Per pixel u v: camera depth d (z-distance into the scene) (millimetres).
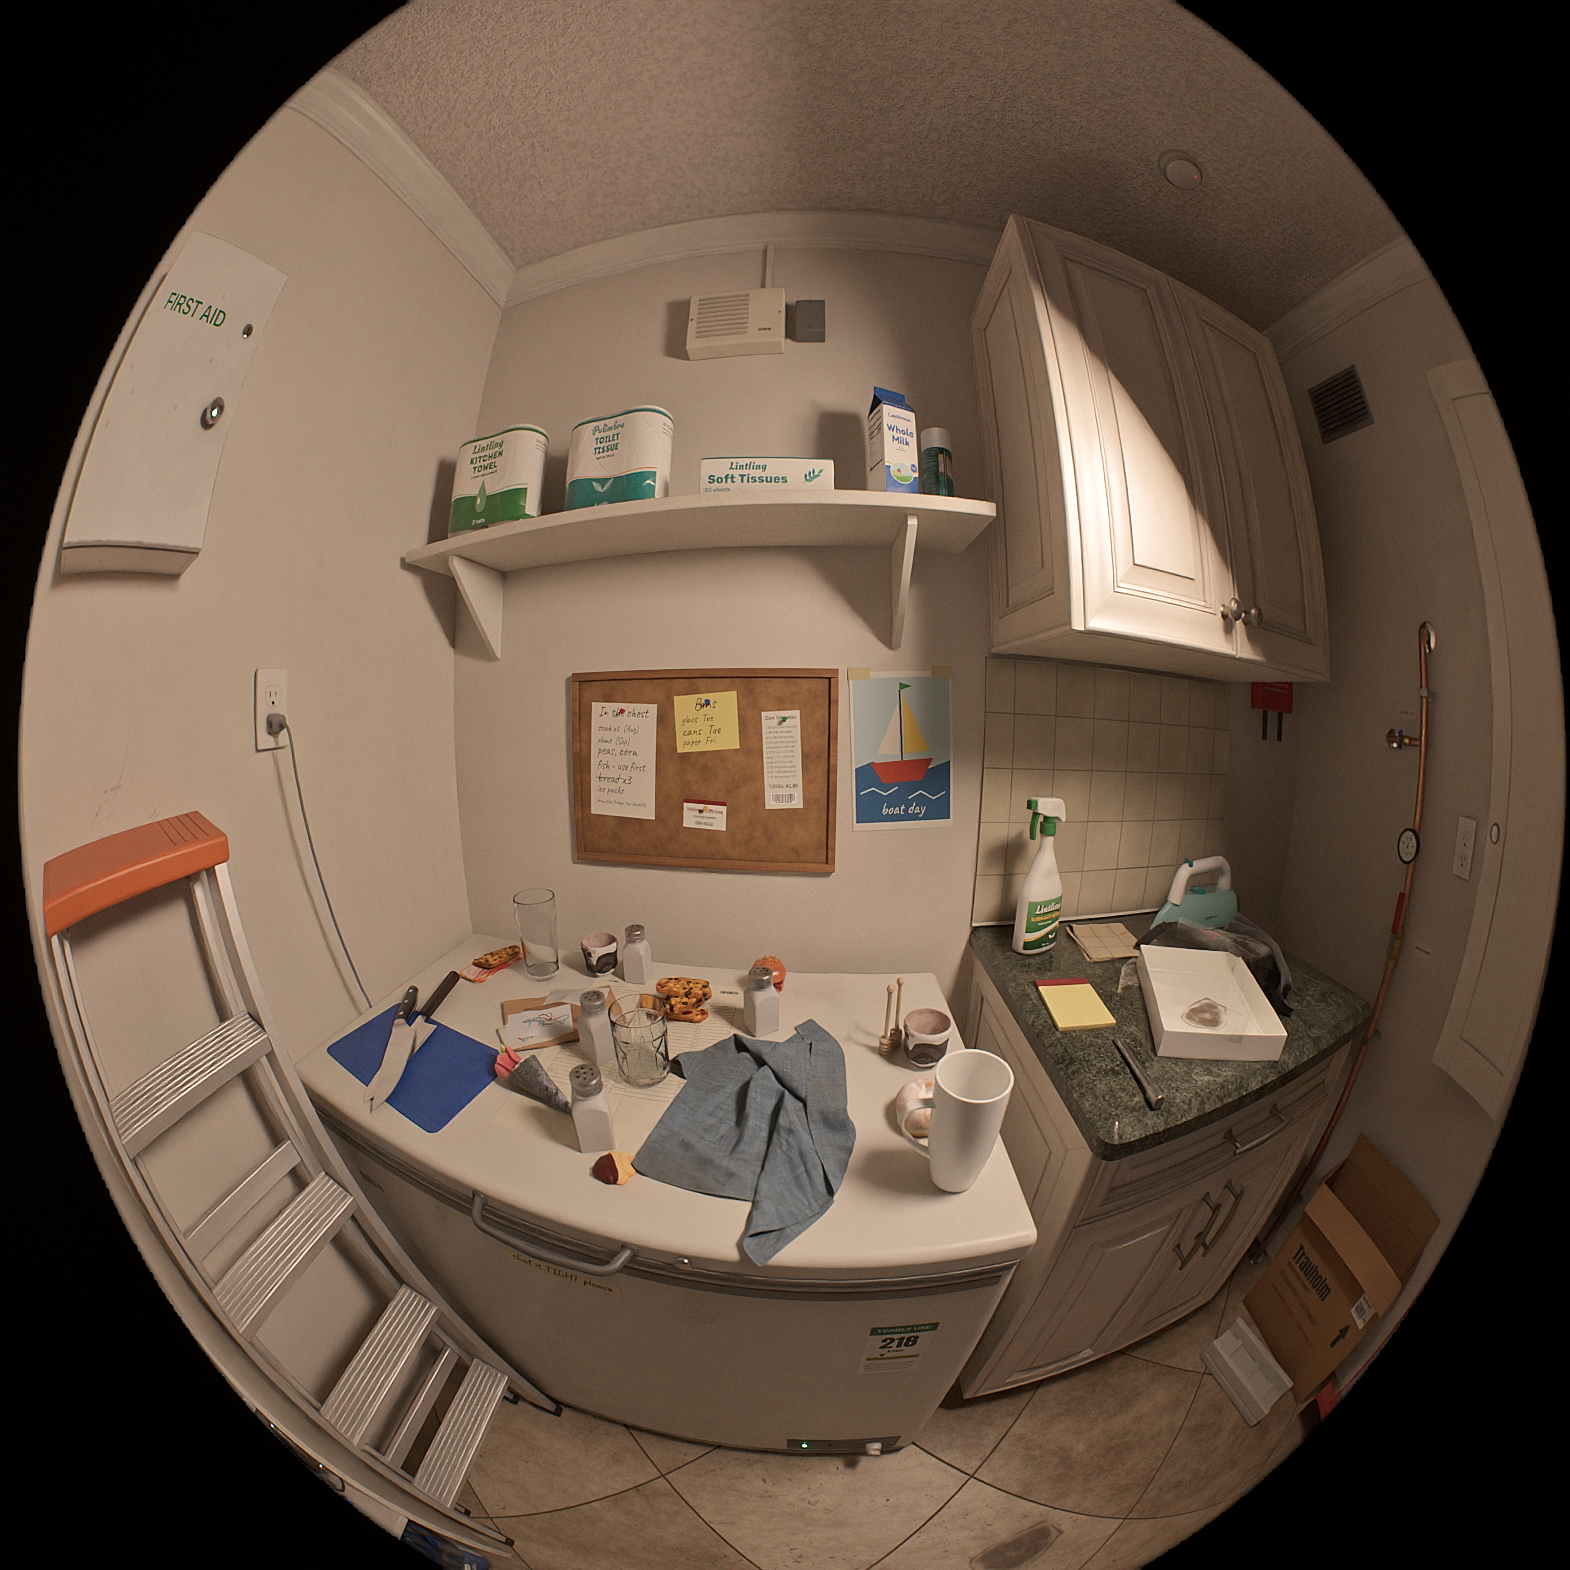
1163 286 497
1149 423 543
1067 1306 479
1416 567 356
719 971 946
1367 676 603
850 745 973
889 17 218
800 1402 416
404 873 835
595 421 766
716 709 970
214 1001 306
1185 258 568
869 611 943
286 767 521
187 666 288
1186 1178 436
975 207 697
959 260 824
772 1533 256
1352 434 457
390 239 415
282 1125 326
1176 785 930
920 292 849
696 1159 484
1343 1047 404
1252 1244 596
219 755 369
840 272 853
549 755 1010
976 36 218
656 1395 437
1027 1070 660
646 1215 399
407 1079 496
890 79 381
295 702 536
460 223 563
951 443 893
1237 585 558
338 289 359
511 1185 394
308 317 324
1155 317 516
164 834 222
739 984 900
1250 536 555
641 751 987
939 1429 495
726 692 965
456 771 1029
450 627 975
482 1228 340
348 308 409
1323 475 627
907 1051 659
